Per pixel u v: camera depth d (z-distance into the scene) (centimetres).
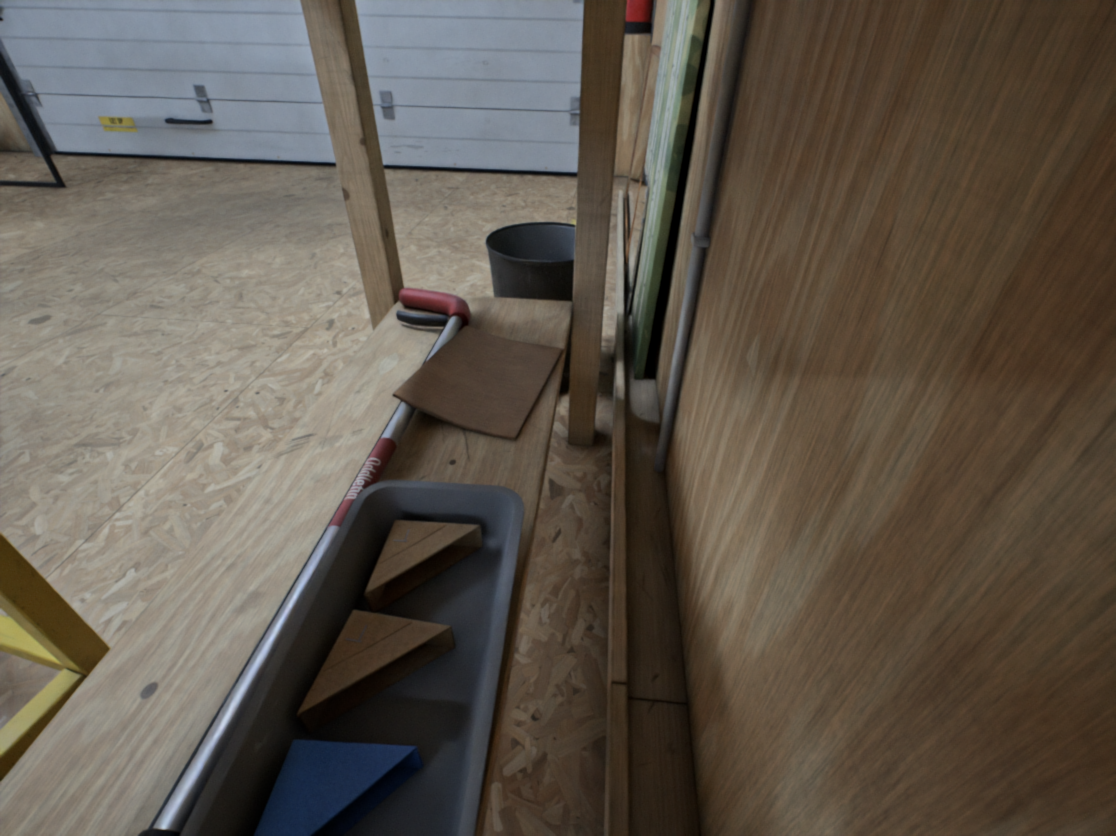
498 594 36.6
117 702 34.3
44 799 30.0
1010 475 15.2
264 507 48.3
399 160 282.6
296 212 217.4
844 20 28.8
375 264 80.9
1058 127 14.4
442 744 32.3
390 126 272.9
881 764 20.4
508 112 263.8
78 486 87.9
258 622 39.1
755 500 38.0
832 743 24.3
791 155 35.7
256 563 43.3
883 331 22.5
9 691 61.0
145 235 190.7
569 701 61.3
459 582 41.7
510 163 278.2
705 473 55.0
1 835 28.6
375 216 76.3
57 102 281.3
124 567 75.1
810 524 28.4
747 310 43.7
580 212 73.2
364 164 72.1
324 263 171.8
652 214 101.6
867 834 21.0
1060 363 13.8
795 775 28.0
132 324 134.9
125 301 145.8
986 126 17.2
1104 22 13.3
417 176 273.4
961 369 17.5
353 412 60.4
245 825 27.4
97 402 107.3
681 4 87.7
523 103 260.8
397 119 270.6
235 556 43.8
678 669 58.2
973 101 17.9
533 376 66.6
